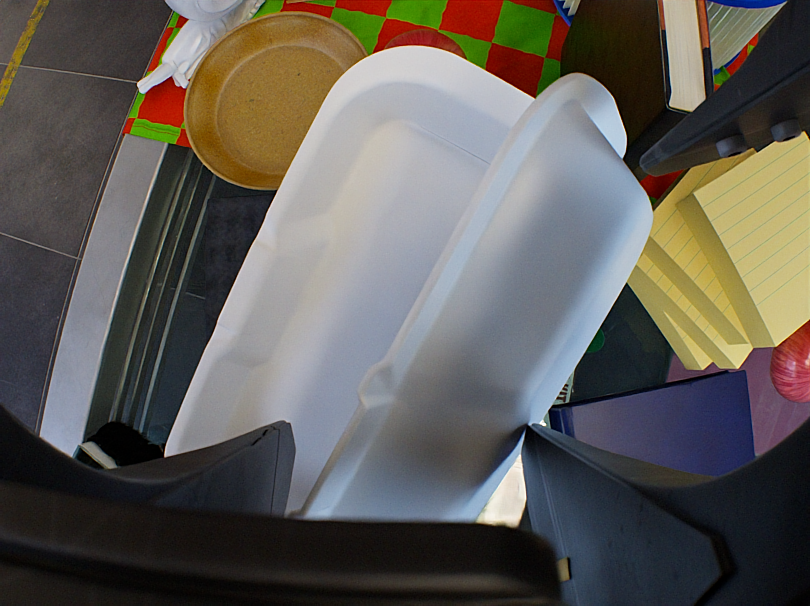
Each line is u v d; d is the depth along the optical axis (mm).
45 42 1495
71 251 1434
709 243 325
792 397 382
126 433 408
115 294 441
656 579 66
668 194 343
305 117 441
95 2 1497
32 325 1423
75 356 439
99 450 373
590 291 116
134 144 451
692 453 388
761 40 74
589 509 93
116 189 448
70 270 1430
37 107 1476
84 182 1448
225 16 428
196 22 414
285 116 442
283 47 446
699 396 391
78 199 1444
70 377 438
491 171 104
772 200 311
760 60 76
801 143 313
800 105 84
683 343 394
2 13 1516
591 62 336
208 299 394
